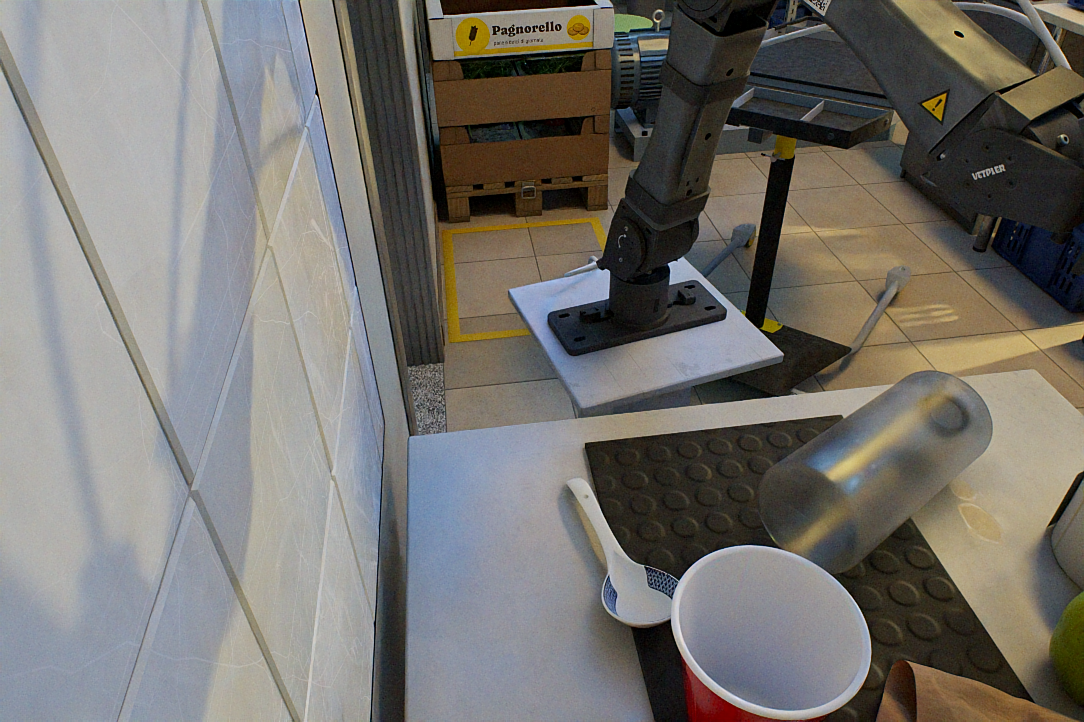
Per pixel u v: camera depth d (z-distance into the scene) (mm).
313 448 388
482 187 2770
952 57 439
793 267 2507
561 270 2529
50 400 153
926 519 587
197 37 269
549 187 2781
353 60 676
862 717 462
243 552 263
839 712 465
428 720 472
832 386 2024
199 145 259
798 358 1895
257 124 339
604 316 837
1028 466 629
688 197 703
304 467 364
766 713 347
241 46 325
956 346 2149
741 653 459
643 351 801
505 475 635
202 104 266
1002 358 2100
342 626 415
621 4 5389
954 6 471
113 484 175
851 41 481
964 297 2343
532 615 529
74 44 177
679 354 796
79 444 162
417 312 2033
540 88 2558
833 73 1827
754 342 809
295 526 335
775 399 703
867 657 367
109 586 169
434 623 526
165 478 204
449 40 2427
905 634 505
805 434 659
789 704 448
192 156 251
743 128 3195
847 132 1469
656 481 619
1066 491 606
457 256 2620
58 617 148
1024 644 503
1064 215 412
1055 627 481
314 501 378
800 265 2516
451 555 571
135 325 195
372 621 515
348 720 405
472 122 2598
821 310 2306
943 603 523
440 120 2578
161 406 207
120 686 169
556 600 538
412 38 2317
